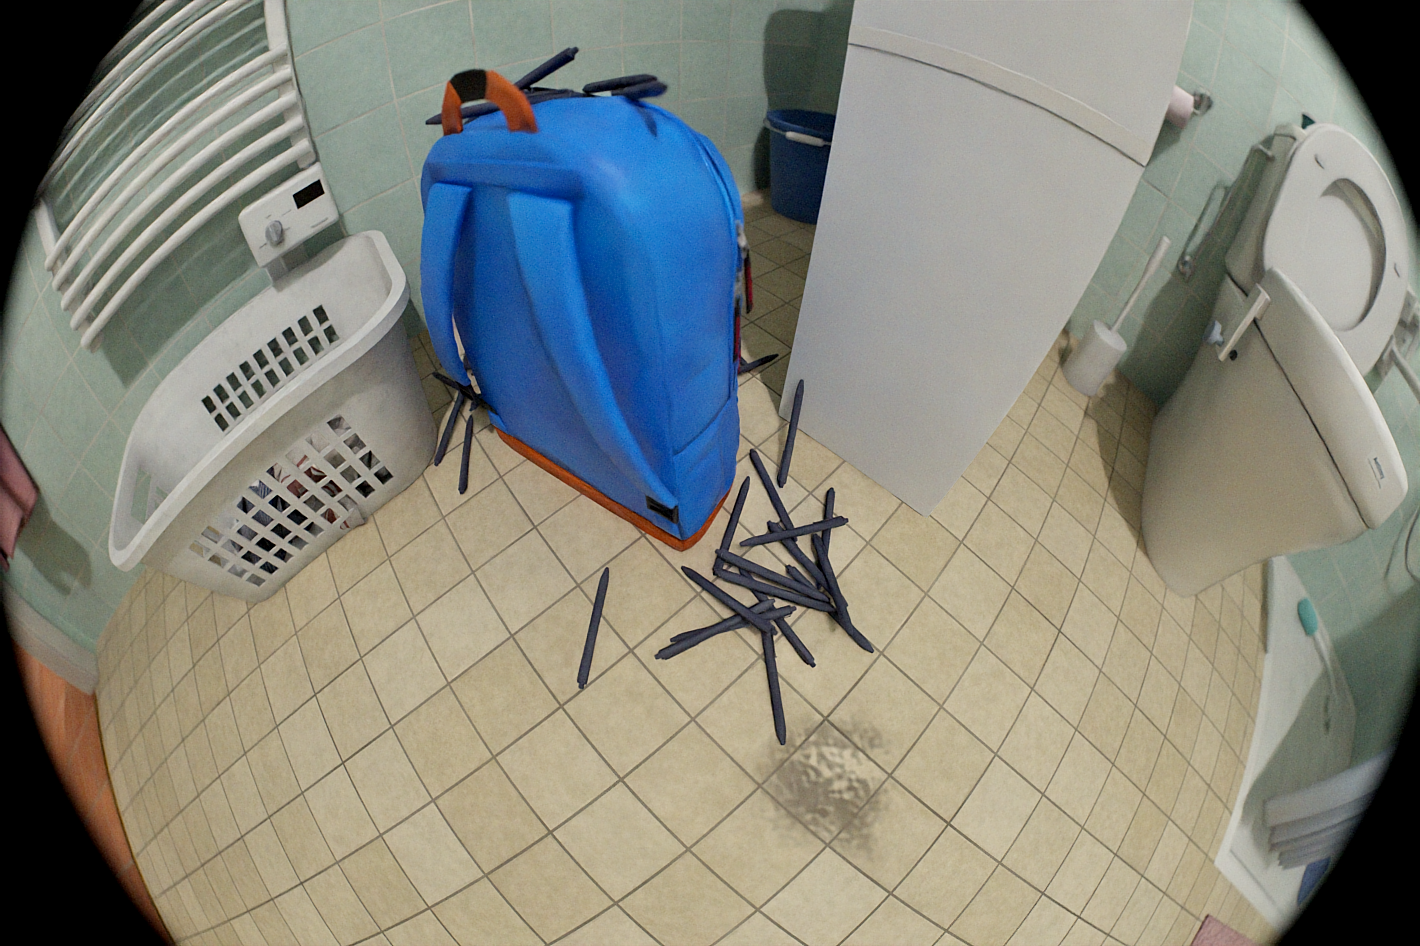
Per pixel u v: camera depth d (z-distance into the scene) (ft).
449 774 1.155
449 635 1.463
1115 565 1.745
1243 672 1.245
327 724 1.142
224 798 0.716
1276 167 0.669
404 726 1.224
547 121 0.725
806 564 1.684
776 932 0.922
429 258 1.010
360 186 1.607
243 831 0.666
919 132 0.950
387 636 1.417
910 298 1.325
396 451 1.631
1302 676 1.018
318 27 0.789
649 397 1.119
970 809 1.157
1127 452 2.222
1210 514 1.307
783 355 2.448
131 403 0.901
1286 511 0.787
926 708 1.404
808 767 1.288
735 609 1.509
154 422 1.002
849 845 1.116
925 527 1.859
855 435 1.896
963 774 1.242
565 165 0.721
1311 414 0.590
